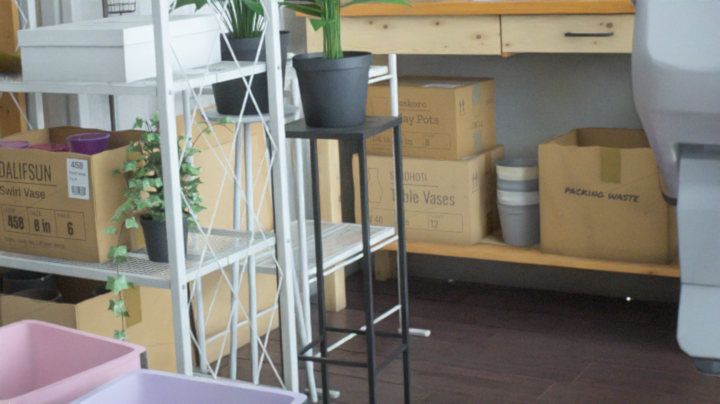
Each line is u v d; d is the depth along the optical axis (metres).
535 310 3.553
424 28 3.386
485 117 3.572
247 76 2.742
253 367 2.803
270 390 0.698
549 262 3.285
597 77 3.571
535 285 3.761
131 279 2.349
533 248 3.393
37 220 2.522
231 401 0.709
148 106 3.156
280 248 2.591
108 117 3.037
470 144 3.505
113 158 2.481
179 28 2.487
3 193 2.564
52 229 2.503
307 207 3.820
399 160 2.722
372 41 3.479
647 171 3.140
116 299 2.481
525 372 3.069
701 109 0.264
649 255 3.166
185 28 2.505
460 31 3.329
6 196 2.561
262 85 2.754
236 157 2.876
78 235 2.468
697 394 2.843
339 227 3.431
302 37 3.771
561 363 3.113
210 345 3.288
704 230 0.305
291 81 2.929
